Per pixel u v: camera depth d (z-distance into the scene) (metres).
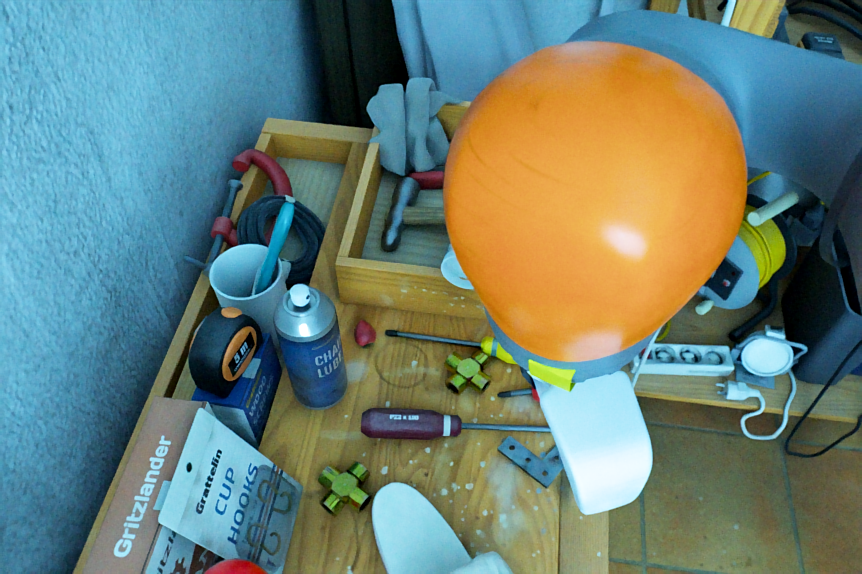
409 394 0.751
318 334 0.634
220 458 0.583
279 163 1.019
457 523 0.670
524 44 1.195
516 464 0.705
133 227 0.731
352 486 0.667
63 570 0.681
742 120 0.339
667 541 1.513
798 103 0.315
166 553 0.532
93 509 0.722
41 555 0.643
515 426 0.722
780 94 0.319
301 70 1.252
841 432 1.679
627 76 0.272
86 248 0.652
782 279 1.679
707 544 1.512
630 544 1.507
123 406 0.753
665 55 0.308
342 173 1.010
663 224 0.252
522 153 0.258
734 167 0.282
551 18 1.412
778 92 0.319
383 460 0.706
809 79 0.308
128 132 0.696
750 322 1.580
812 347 1.437
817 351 1.422
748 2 0.788
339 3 1.166
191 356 0.643
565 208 0.254
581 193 0.251
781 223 1.463
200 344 0.641
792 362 1.470
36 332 0.595
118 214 0.701
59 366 0.631
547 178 0.254
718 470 1.613
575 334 0.315
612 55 0.289
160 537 0.518
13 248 0.552
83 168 0.634
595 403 0.439
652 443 1.648
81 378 0.666
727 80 0.325
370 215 0.881
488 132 0.267
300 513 0.672
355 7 1.186
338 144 0.993
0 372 0.556
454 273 0.756
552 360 0.373
